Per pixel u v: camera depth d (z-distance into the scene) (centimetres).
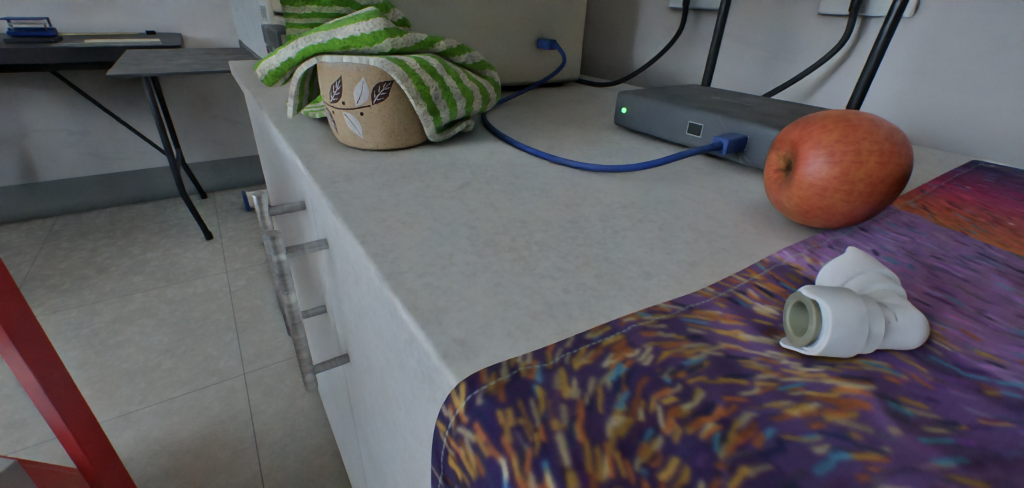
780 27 52.0
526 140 39.5
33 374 57.8
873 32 45.0
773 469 11.8
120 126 199.1
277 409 110.7
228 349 128.7
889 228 25.4
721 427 12.9
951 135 42.0
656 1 64.8
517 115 48.1
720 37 44.7
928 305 18.8
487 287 19.0
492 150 36.5
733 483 11.4
